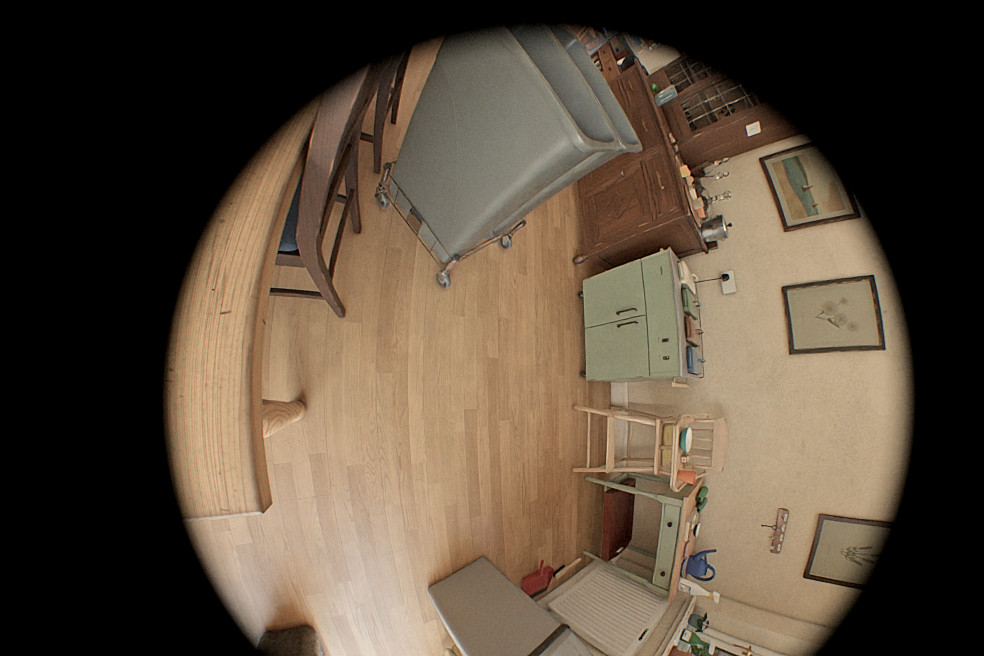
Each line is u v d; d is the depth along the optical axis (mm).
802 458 1006
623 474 1785
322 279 478
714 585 1318
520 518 1355
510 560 1300
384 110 500
